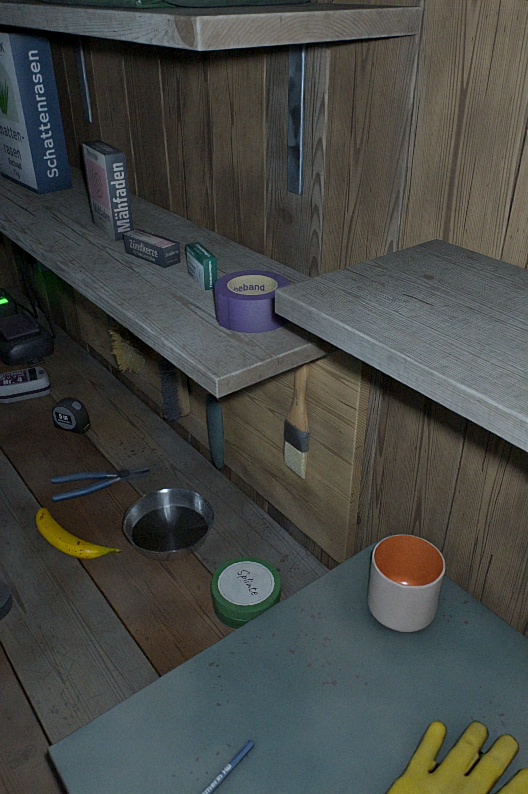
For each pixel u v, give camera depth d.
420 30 0.599
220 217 0.965
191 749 0.630
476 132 0.585
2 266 1.980
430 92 0.609
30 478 1.232
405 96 0.633
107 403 1.446
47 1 0.698
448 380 0.427
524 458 0.663
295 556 1.063
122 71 1.053
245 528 1.117
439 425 0.745
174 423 1.365
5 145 1.193
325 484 0.938
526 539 0.697
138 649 0.918
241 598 0.934
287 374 0.922
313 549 1.072
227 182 0.921
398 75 0.631
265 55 0.775
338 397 0.844
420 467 0.795
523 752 0.625
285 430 0.939
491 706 0.665
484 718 0.654
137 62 1.007
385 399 0.805
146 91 1.014
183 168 1.002
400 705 0.666
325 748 0.630
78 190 1.178
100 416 1.404
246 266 0.866
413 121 0.635
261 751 0.628
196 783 0.603
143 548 1.025
